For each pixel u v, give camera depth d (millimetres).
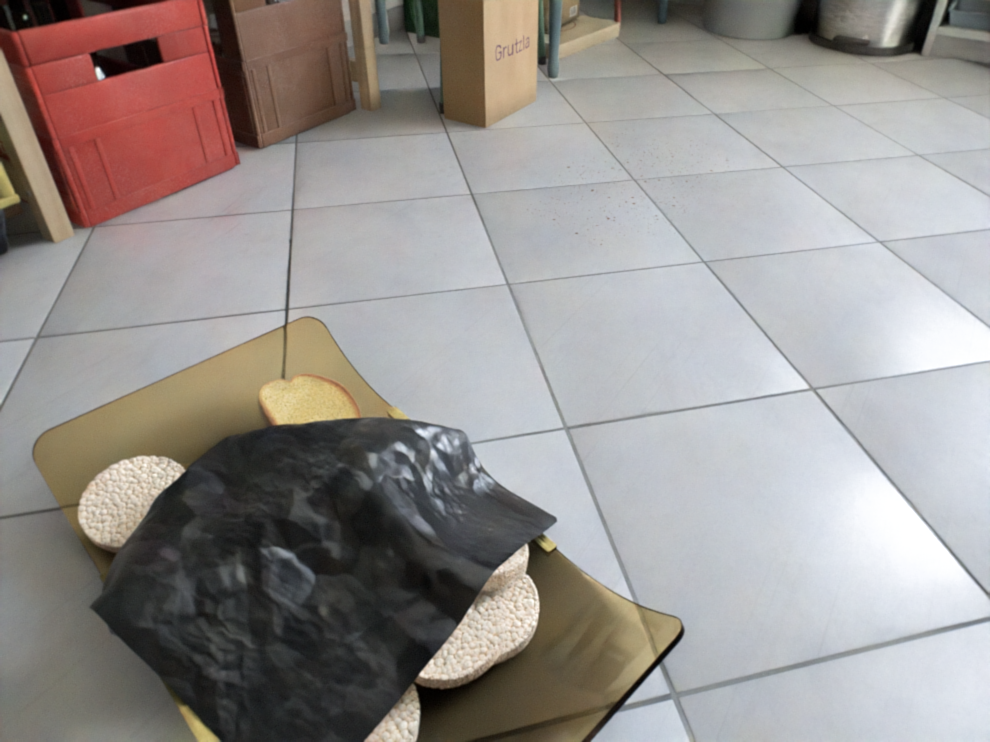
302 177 1294
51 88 1009
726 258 1089
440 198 1236
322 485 596
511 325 936
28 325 915
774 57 1992
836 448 766
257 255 1068
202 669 525
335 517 589
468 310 962
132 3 1238
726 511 694
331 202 1215
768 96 1716
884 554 657
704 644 583
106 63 1367
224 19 1258
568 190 1272
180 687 518
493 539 611
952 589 629
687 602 613
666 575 635
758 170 1359
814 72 1883
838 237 1150
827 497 711
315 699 511
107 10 1432
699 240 1132
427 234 1131
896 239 1150
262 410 717
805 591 624
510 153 1402
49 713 528
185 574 545
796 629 595
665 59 1955
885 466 746
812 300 999
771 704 544
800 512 695
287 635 548
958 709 544
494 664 555
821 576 637
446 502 640
